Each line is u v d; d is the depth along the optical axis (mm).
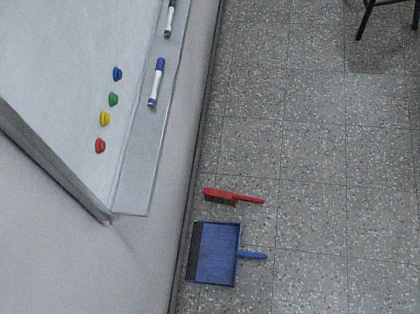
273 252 1645
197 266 1646
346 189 1731
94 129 720
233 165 1835
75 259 730
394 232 1631
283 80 2014
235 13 2246
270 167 1812
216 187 1796
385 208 1678
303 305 1545
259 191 1767
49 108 571
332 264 1601
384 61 2004
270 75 2036
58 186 652
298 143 1851
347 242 1632
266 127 1905
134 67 897
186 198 1679
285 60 2068
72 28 617
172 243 1487
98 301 847
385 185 1722
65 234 686
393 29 2086
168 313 1486
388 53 2023
